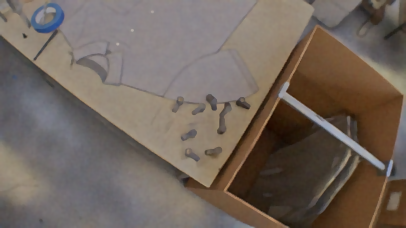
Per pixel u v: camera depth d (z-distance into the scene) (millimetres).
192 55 767
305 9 952
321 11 2108
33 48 682
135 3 799
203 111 713
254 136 632
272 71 808
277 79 868
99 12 763
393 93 809
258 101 760
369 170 745
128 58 724
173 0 831
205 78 748
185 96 719
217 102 731
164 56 749
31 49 679
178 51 763
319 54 899
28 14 718
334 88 1001
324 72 961
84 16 748
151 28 775
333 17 2080
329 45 833
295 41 875
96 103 666
